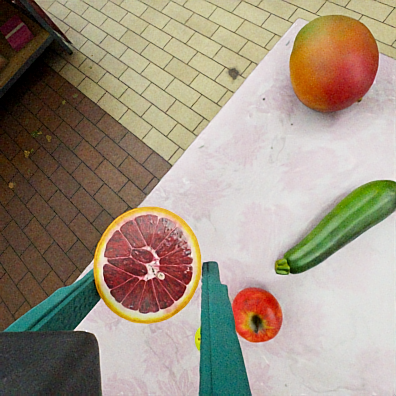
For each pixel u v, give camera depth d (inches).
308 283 11.76
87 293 4.52
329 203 12.41
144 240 4.88
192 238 4.92
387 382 10.27
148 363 12.38
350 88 10.54
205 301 3.81
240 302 10.35
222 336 2.92
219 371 2.37
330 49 10.33
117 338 12.99
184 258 4.87
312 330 11.27
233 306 10.60
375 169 12.35
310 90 11.42
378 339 10.68
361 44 10.03
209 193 13.86
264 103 14.48
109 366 12.74
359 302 11.15
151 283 4.79
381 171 12.27
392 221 11.65
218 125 14.76
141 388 12.17
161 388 11.98
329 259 11.82
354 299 11.21
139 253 4.84
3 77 54.96
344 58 10.12
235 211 13.31
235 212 13.30
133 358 12.59
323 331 11.17
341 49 10.13
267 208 13.00
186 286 4.82
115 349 12.88
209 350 2.71
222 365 2.45
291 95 14.25
